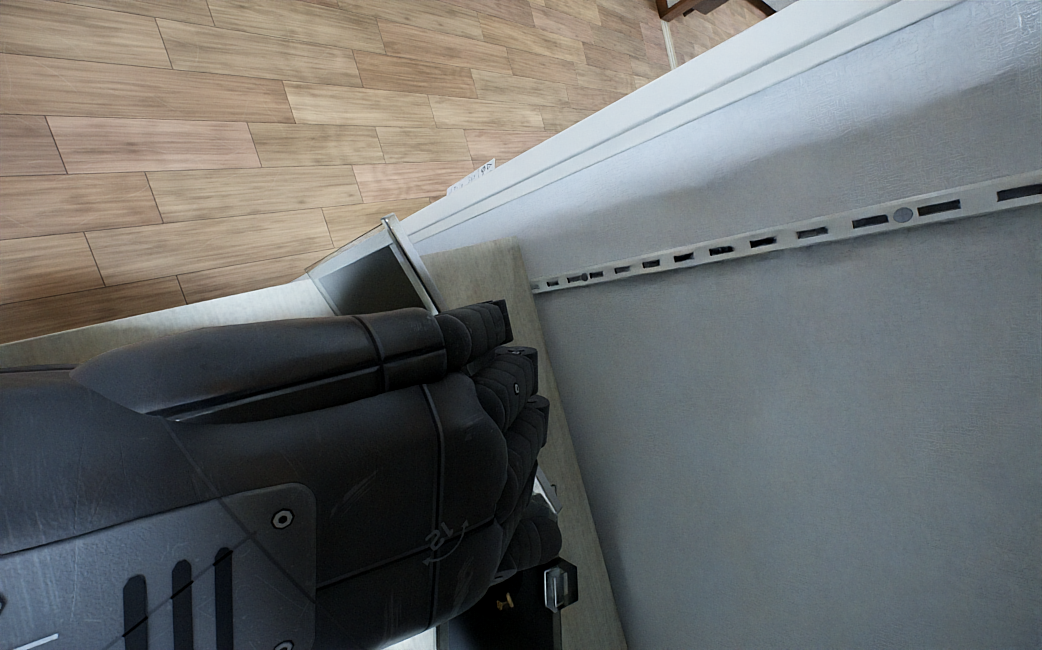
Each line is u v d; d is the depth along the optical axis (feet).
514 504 0.341
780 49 0.732
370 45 3.823
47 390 0.199
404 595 0.276
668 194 0.989
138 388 0.213
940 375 0.737
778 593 1.073
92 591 0.178
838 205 0.772
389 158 3.843
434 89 4.263
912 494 0.814
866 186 0.737
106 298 2.487
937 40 0.634
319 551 0.238
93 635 0.180
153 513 0.196
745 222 0.889
